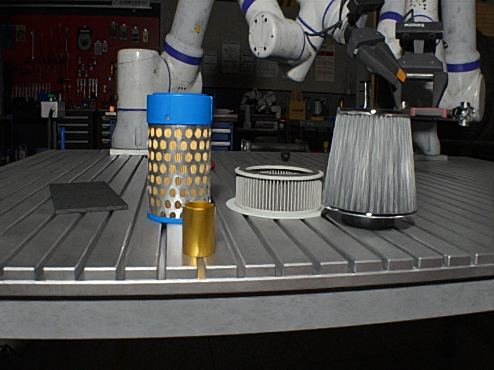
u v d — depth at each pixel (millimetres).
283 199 699
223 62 7169
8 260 465
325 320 508
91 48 6694
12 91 6510
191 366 1932
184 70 1608
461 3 1493
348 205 620
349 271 504
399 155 608
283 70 1274
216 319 485
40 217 634
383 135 607
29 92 6584
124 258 521
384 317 522
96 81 6791
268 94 6749
